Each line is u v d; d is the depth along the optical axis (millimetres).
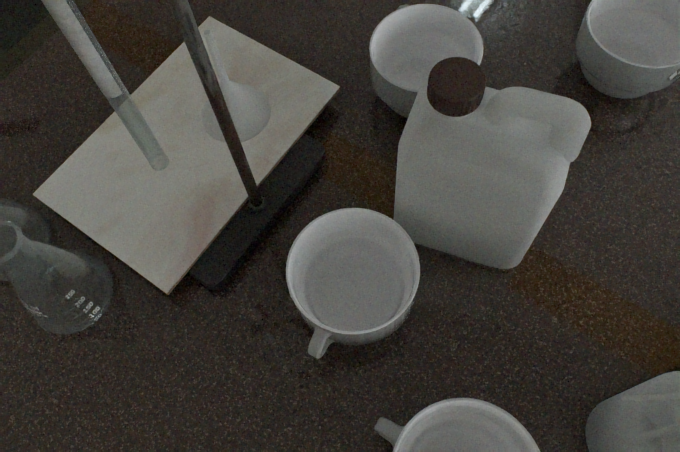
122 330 615
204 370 592
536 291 605
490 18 758
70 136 722
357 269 620
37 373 601
